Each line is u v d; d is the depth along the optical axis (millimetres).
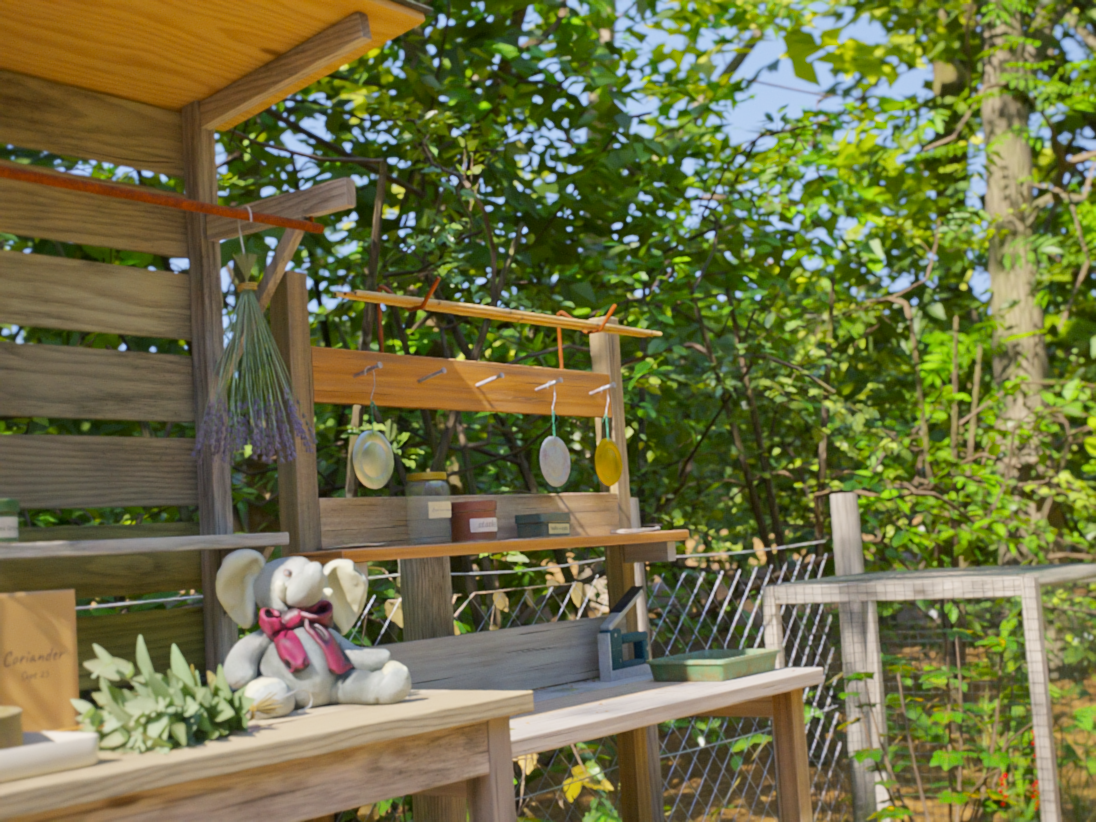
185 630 2224
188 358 2281
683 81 8529
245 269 2052
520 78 8881
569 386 3004
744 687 2659
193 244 2291
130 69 2159
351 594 2048
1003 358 8984
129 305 2203
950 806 3446
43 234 2097
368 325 3673
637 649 3029
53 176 1816
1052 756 3113
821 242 8429
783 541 6042
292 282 2421
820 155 7064
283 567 1969
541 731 2191
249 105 2255
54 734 1535
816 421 6460
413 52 8710
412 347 6929
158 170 2272
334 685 1937
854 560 4128
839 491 5731
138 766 1464
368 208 6187
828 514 6540
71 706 1763
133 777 1456
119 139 2220
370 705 1914
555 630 2884
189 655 2225
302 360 2421
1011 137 8948
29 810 1363
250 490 4084
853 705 4103
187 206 1978
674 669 2806
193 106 2301
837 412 4805
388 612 2911
